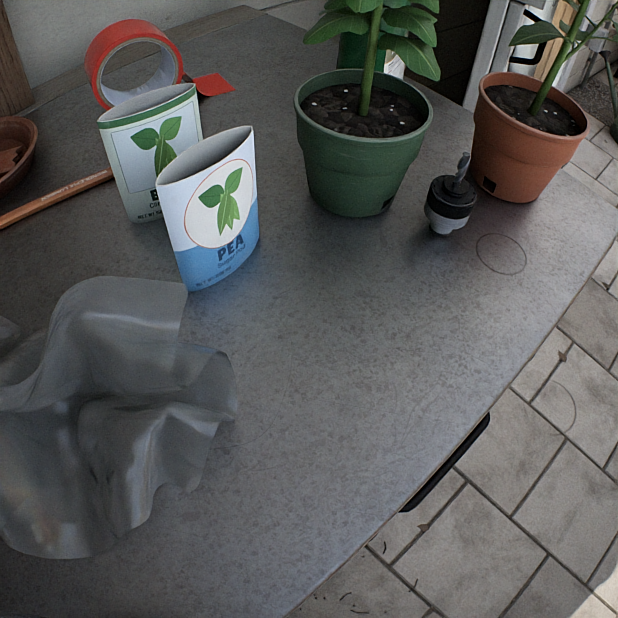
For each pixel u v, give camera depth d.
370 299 0.330
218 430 0.273
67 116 0.448
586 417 1.216
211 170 0.253
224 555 0.233
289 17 0.735
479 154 0.381
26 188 0.383
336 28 0.269
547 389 1.263
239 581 0.225
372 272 0.343
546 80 0.324
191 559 0.230
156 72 0.459
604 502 1.073
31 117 0.450
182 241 0.281
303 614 0.925
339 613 0.929
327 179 0.339
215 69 0.502
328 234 0.362
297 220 0.369
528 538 1.027
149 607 0.213
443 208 0.330
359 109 0.324
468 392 0.294
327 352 0.305
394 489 0.258
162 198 0.249
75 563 0.221
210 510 0.246
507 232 0.375
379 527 0.246
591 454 1.153
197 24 0.581
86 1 0.475
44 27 0.460
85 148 0.415
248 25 0.579
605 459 1.144
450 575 0.981
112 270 0.334
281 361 0.300
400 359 0.305
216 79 0.487
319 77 0.339
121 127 0.283
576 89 2.334
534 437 1.181
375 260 0.350
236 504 0.249
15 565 0.215
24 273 0.329
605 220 0.396
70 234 0.352
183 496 0.249
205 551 0.233
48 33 0.470
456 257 0.356
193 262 0.300
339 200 0.355
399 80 0.340
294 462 0.264
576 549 1.005
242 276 0.336
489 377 0.300
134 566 0.225
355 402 0.287
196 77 0.491
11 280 0.325
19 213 0.355
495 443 1.170
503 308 0.332
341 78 0.350
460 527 1.047
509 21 0.489
